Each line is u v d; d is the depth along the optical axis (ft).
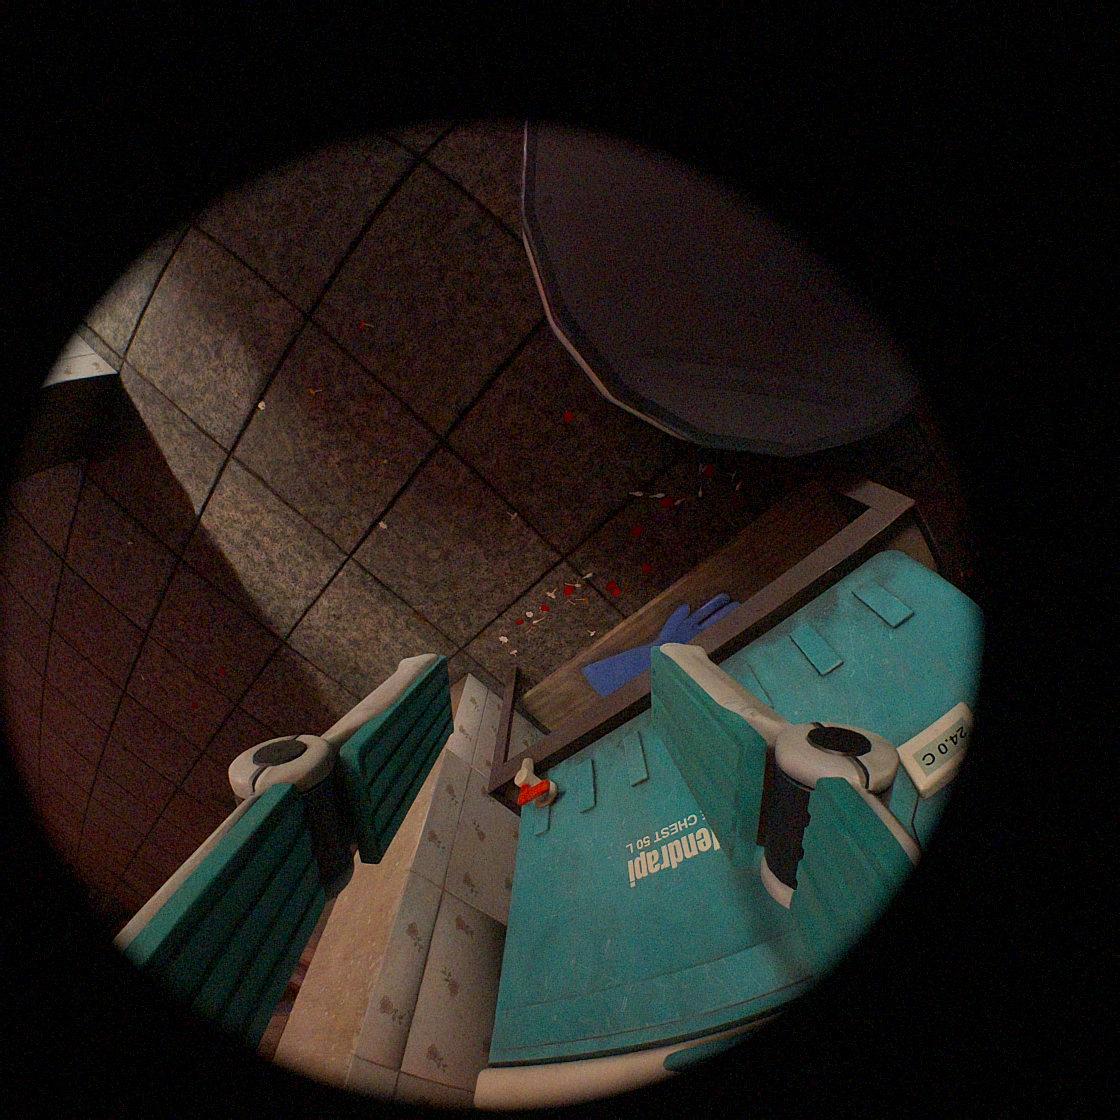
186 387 2.415
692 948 1.004
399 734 0.290
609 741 1.880
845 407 1.295
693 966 0.959
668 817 1.369
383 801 0.259
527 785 1.866
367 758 0.242
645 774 1.561
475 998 1.629
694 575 2.303
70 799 5.469
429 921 1.737
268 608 3.118
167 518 2.879
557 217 1.184
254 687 3.539
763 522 2.112
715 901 1.052
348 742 0.246
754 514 2.315
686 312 1.259
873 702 1.066
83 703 4.142
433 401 2.289
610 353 1.354
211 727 3.900
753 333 1.252
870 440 2.019
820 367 1.258
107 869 6.604
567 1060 1.034
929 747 0.817
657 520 2.418
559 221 1.189
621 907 1.259
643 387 1.388
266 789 0.203
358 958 1.623
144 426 2.569
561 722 2.926
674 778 1.464
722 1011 0.825
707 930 1.011
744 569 2.243
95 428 2.581
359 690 3.368
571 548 2.573
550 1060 1.050
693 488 2.304
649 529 2.449
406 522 2.644
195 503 2.790
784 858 0.189
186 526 2.888
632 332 1.314
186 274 2.088
